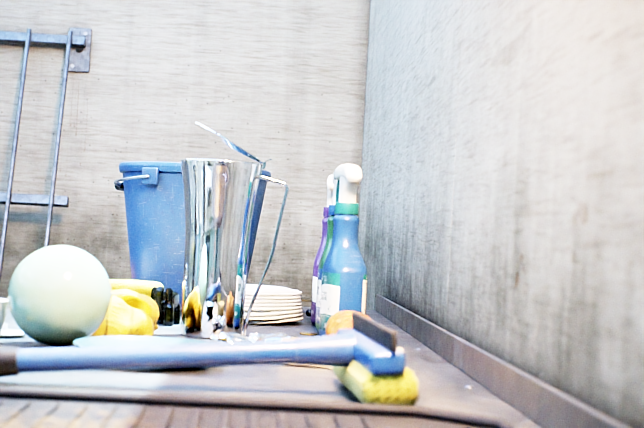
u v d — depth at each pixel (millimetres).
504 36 1197
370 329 1002
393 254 2120
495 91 1229
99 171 2950
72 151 2948
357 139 2983
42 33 2952
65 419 767
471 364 1198
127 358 973
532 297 1008
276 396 982
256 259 2963
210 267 1469
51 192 2789
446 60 1596
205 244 1471
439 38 1677
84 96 2953
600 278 808
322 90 2982
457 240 1420
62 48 2953
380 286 2323
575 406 798
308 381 1095
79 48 2939
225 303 1473
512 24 1160
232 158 2967
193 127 2964
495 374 1074
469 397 1044
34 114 2945
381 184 2421
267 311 1738
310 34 2984
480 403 1008
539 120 1019
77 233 2943
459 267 1394
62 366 968
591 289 828
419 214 1789
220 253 1470
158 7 2967
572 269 882
